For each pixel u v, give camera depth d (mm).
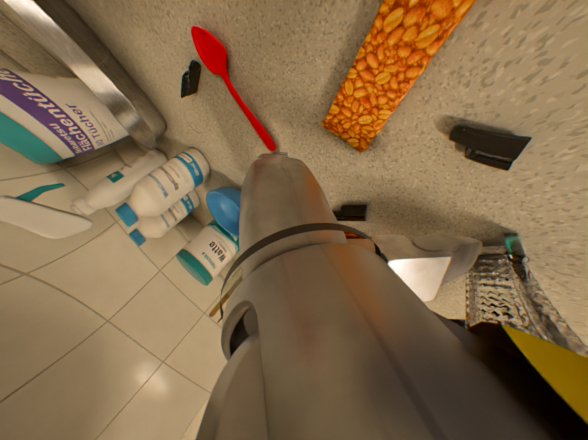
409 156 157
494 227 147
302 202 76
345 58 133
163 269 436
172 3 171
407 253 82
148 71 250
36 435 290
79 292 327
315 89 163
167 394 371
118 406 328
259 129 215
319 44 135
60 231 276
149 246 427
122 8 207
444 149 137
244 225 76
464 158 132
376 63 115
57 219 272
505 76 99
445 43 101
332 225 59
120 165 414
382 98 128
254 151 249
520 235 140
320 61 144
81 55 285
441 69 108
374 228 227
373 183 193
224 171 309
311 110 178
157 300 411
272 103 193
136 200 244
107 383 325
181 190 287
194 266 337
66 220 279
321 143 196
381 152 169
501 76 99
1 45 351
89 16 244
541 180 116
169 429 361
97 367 322
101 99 304
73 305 319
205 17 162
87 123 307
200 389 411
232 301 50
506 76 99
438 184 156
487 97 105
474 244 93
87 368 315
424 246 87
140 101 272
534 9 88
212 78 206
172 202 283
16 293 295
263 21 142
